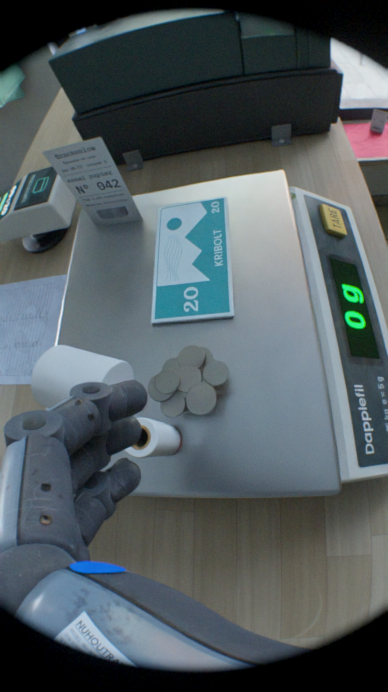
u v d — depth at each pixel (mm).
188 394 192
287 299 230
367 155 972
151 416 220
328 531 247
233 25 285
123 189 258
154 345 241
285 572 242
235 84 359
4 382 381
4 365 391
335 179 385
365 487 253
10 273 457
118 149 457
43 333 395
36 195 371
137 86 365
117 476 123
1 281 455
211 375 195
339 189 377
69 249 444
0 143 1095
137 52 320
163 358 235
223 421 208
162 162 472
